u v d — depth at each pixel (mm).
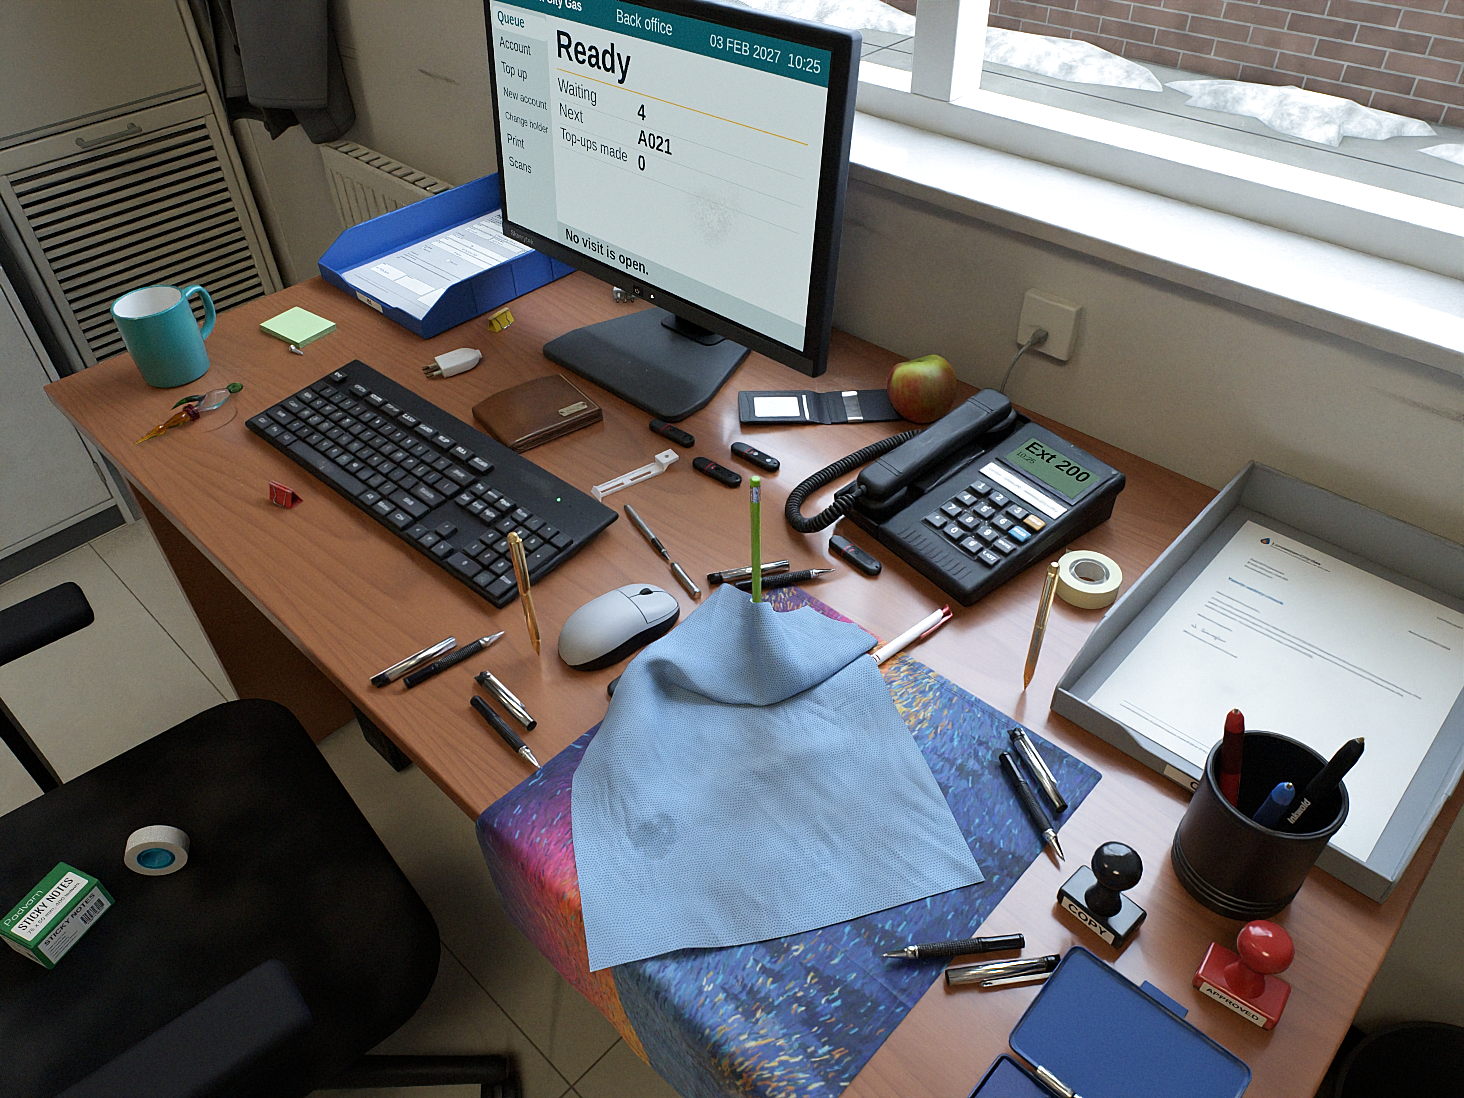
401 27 1641
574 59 1074
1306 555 932
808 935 683
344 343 1285
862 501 965
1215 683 825
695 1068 674
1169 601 896
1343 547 937
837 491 989
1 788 1727
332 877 1041
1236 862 647
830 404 1145
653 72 1005
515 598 934
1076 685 829
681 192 1046
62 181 2119
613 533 997
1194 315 962
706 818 748
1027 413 1125
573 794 771
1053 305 1044
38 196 2040
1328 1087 1310
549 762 796
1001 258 1079
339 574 965
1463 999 1134
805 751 787
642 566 960
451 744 813
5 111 1936
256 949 982
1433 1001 1164
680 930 681
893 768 780
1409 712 796
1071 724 808
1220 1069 587
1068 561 919
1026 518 921
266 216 2426
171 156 2184
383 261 1432
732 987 658
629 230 1126
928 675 849
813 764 782
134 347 1180
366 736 1746
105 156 2156
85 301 2188
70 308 2171
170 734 1192
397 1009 973
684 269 1091
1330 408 917
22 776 1744
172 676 1906
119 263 2208
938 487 971
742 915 693
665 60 988
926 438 979
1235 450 1001
